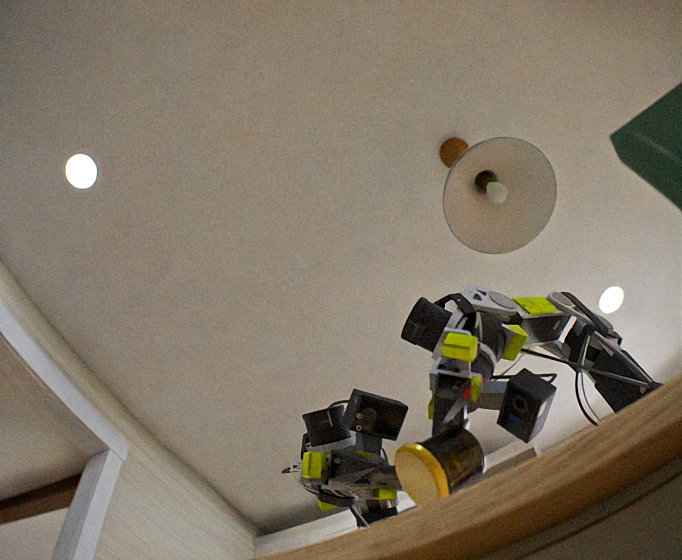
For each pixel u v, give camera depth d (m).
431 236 1.920
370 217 1.876
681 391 0.238
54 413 1.895
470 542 0.260
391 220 1.884
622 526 0.228
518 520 0.253
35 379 1.805
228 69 1.596
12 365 1.770
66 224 1.831
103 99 1.611
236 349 2.137
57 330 2.069
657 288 2.084
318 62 1.599
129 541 1.804
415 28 1.548
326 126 1.708
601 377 0.624
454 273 2.000
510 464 2.324
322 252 1.936
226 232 1.882
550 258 1.983
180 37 1.529
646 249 1.979
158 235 1.875
